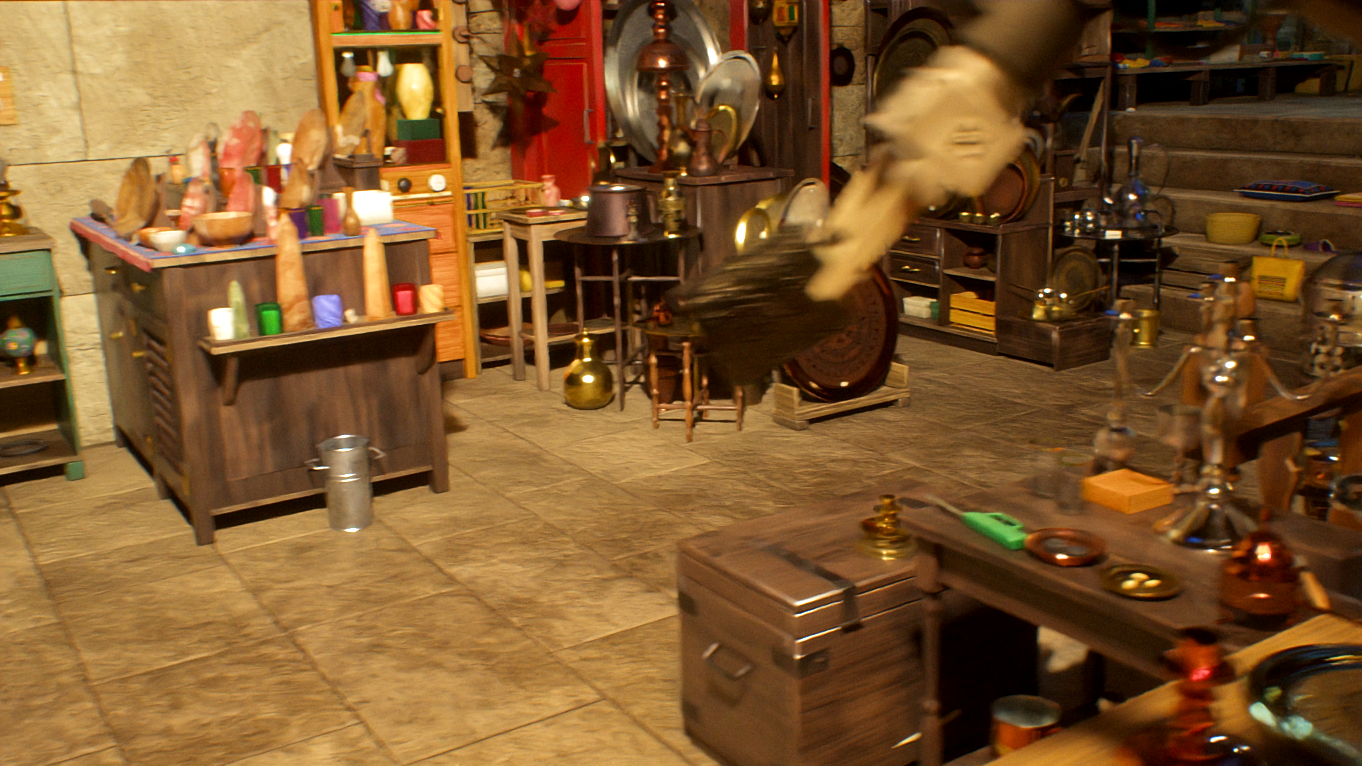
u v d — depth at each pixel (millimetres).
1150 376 5340
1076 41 674
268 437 3822
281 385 3814
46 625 3258
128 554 3723
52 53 4511
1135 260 5948
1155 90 9124
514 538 3749
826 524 2548
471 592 3387
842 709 2294
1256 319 1727
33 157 4544
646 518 3878
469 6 6062
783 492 4069
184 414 3671
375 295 3774
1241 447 2196
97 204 4455
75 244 4664
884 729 2365
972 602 2434
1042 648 2957
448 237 5486
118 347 4416
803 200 5028
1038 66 672
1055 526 2004
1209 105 8255
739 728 2405
